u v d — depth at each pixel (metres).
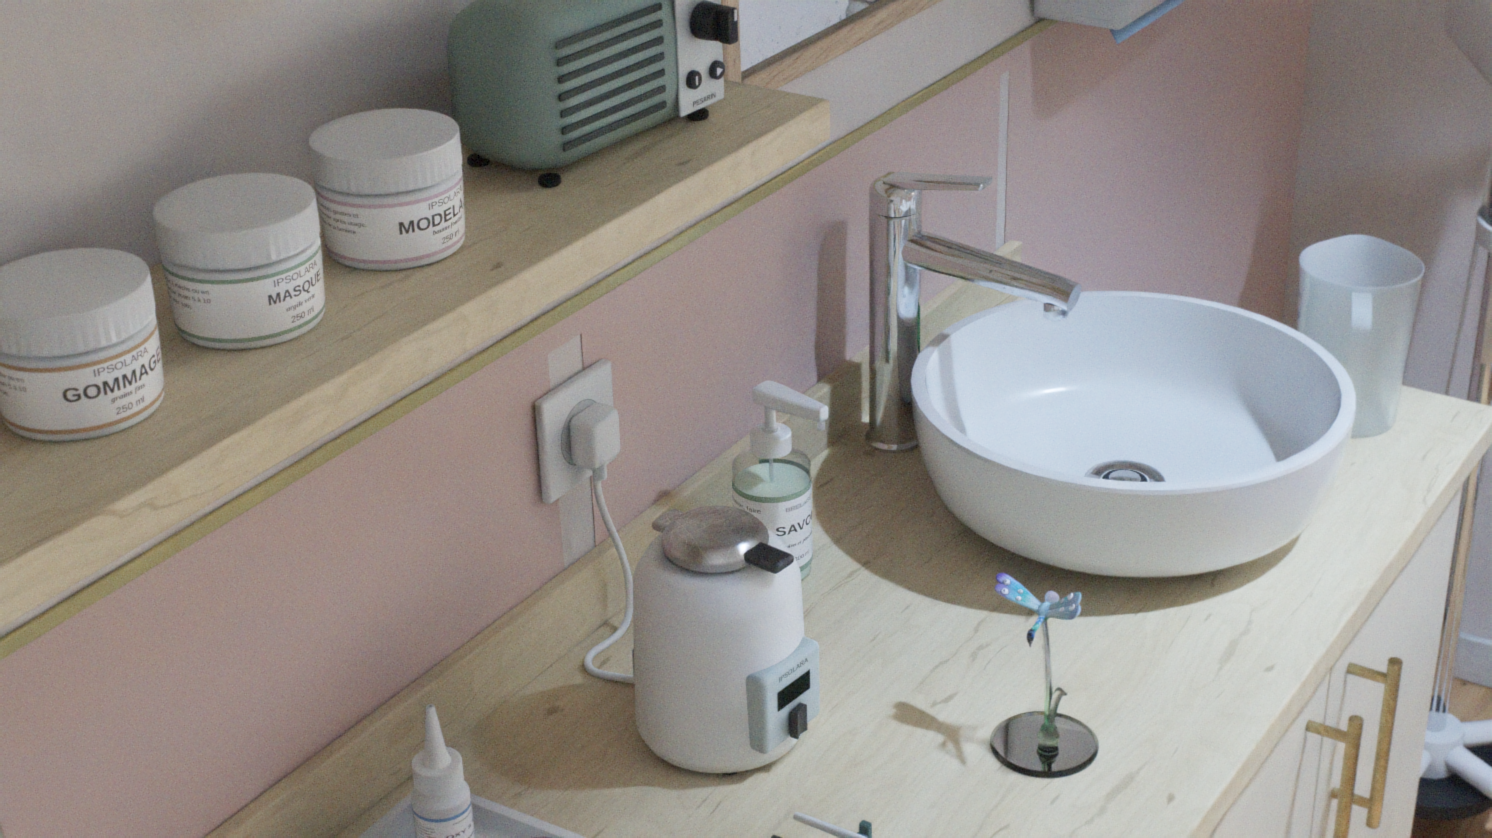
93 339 1.007
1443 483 1.839
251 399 1.064
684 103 1.362
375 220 1.180
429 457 1.471
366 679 1.470
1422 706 2.078
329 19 1.291
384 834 1.437
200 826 1.363
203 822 1.364
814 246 1.847
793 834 1.448
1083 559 1.666
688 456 1.755
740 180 1.359
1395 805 2.083
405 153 1.170
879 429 1.910
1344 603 1.679
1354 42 2.782
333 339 1.122
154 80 1.187
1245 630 1.649
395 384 1.122
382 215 1.178
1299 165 2.895
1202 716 1.553
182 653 1.312
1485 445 1.937
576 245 1.228
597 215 1.261
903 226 1.816
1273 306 2.954
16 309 1.003
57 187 1.148
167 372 1.093
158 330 1.138
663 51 1.334
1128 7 2.031
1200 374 1.913
